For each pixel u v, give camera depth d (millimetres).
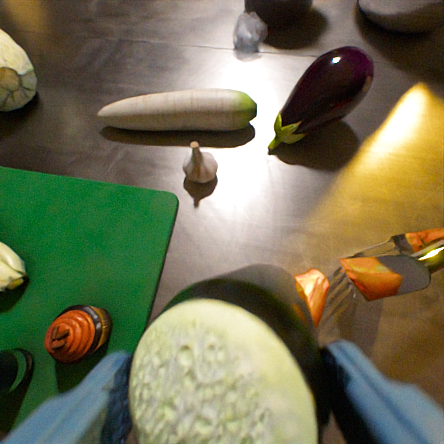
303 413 57
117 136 394
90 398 60
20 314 288
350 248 309
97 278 299
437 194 329
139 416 69
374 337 272
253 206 337
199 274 307
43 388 259
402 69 415
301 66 429
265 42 457
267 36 463
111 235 318
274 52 446
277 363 60
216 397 59
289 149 368
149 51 465
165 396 64
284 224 325
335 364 69
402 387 54
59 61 468
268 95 409
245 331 63
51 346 215
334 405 73
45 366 267
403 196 331
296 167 356
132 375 75
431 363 260
